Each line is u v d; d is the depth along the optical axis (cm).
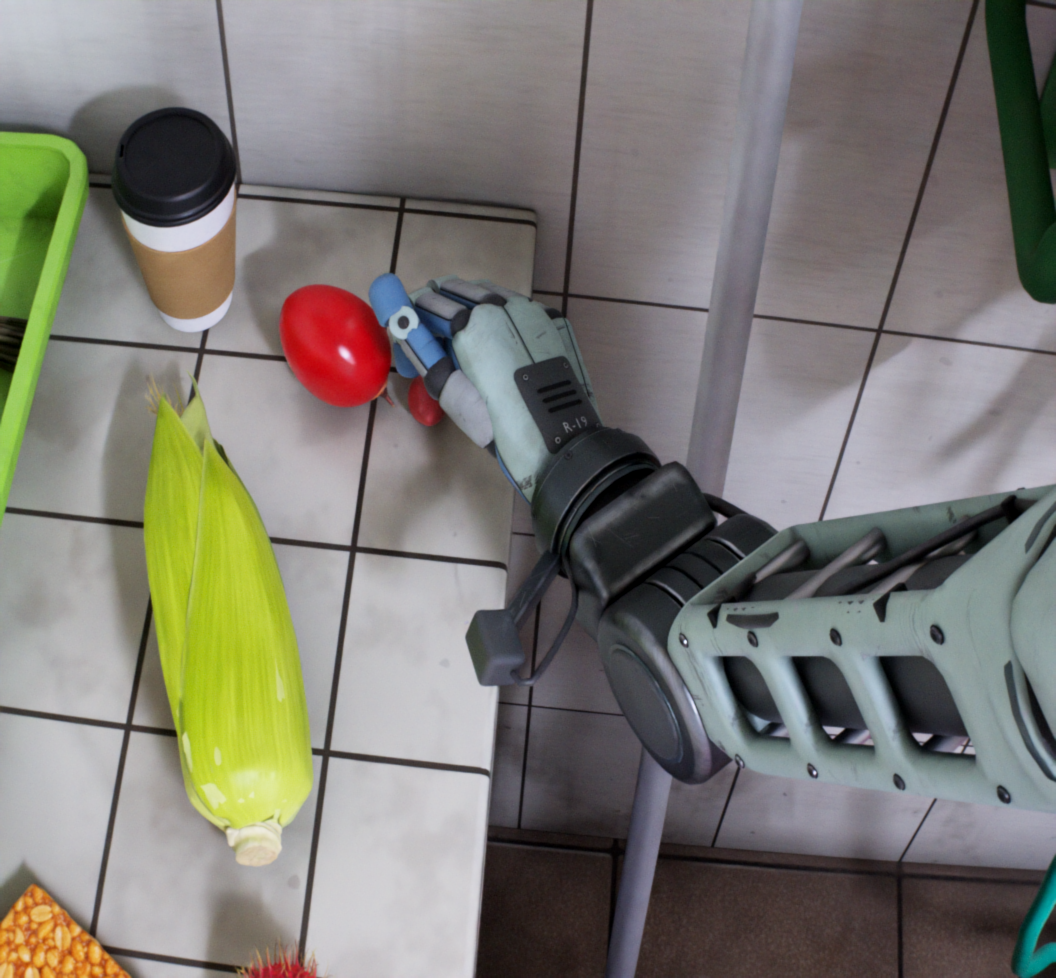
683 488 71.4
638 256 96.4
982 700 45.1
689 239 94.9
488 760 77.4
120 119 90.8
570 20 82.8
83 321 88.6
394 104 88.5
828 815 154.7
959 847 158.8
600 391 106.8
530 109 88.0
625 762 148.9
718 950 157.5
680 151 89.4
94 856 73.8
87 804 75.1
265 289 90.1
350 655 79.6
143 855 74.0
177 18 84.6
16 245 90.6
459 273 91.2
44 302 82.8
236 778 70.1
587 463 71.6
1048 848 157.9
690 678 64.0
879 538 58.7
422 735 77.7
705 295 98.6
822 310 98.6
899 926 159.4
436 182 93.0
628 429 109.7
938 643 45.7
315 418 86.1
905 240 93.1
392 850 74.8
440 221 92.9
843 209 91.7
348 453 85.2
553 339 76.4
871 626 49.2
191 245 81.7
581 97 87.0
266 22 84.5
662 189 91.9
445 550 82.6
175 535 74.9
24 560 81.2
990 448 107.7
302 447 85.2
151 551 74.8
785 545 64.6
